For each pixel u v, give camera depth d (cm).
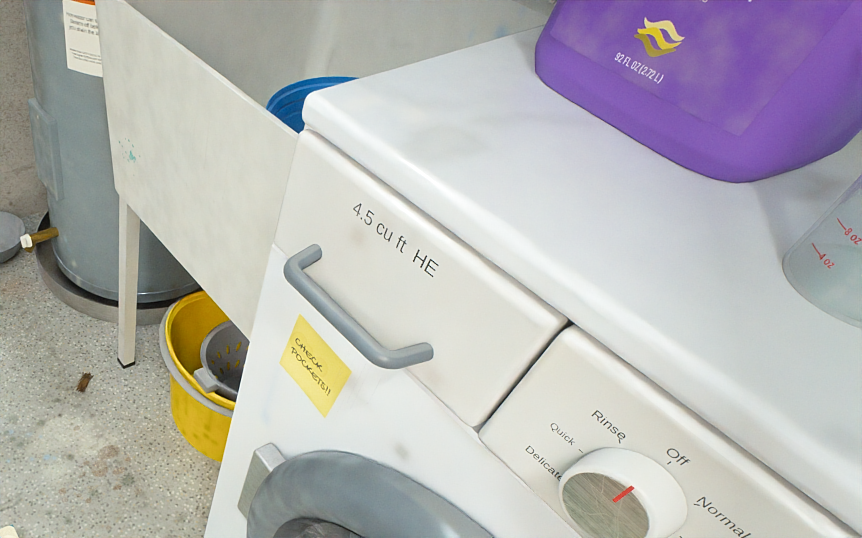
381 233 43.4
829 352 30.0
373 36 105.8
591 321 33.0
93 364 158.1
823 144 36.5
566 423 36.5
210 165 80.8
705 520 31.6
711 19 35.3
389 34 103.0
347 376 54.1
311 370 58.6
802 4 31.9
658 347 30.7
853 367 29.4
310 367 58.6
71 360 158.8
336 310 45.5
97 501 134.6
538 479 39.8
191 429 138.2
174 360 125.9
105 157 133.5
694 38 36.3
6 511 132.9
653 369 31.2
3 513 132.7
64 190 147.7
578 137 41.5
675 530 32.5
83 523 131.4
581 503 35.0
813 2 31.5
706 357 29.8
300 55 116.2
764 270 33.6
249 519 74.0
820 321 31.3
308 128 47.2
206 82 73.5
